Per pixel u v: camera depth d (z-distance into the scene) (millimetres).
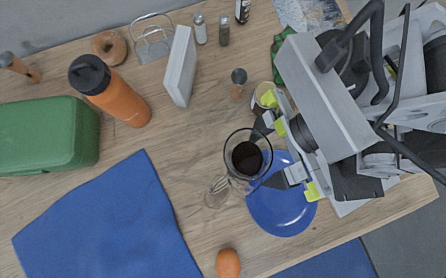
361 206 502
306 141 252
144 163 518
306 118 143
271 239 484
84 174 515
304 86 138
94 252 466
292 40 140
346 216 497
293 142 260
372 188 491
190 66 512
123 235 481
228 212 497
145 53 586
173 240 470
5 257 471
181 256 471
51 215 487
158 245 470
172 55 450
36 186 508
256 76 578
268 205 495
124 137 536
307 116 142
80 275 463
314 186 256
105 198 500
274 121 297
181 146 532
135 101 452
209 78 576
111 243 474
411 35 161
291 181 265
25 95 560
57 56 586
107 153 527
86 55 352
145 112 508
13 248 473
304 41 142
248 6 554
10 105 449
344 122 121
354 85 174
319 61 132
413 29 160
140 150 525
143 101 503
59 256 472
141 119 504
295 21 616
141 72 578
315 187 255
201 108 556
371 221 495
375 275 729
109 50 592
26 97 559
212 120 548
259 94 480
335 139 126
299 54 136
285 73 152
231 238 484
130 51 592
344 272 729
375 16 102
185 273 464
